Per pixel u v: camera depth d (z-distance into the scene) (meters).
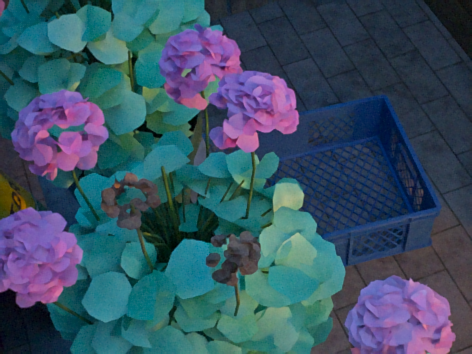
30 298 0.642
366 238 2.018
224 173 0.844
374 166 2.280
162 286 0.710
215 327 0.750
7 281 0.634
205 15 1.021
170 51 0.752
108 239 0.740
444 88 2.451
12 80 1.021
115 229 0.781
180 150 0.849
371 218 2.181
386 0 2.702
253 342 0.760
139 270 0.730
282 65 2.544
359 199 2.219
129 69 0.918
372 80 2.486
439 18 2.627
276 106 0.666
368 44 2.581
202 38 0.746
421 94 2.441
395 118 2.166
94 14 0.906
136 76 0.931
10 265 0.627
